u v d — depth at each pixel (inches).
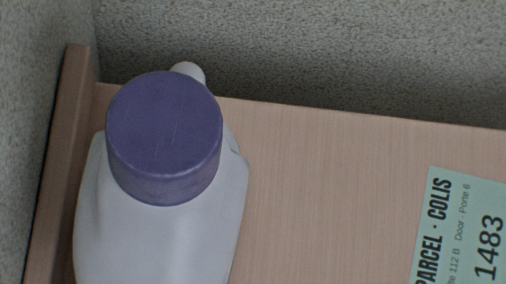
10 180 22.94
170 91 19.04
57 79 27.97
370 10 32.01
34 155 25.69
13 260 24.44
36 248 25.91
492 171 30.27
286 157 29.92
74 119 27.30
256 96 38.78
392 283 28.75
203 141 18.72
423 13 31.88
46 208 26.32
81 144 28.56
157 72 19.16
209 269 20.86
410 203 29.69
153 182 18.57
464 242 29.35
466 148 30.48
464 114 38.55
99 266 20.60
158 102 18.94
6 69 21.16
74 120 27.29
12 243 24.06
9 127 22.33
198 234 20.53
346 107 38.95
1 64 20.63
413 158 30.23
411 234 29.34
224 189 20.84
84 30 32.32
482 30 32.52
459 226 29.52
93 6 33.46
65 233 27.33
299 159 29.93
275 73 36.80
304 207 29.39
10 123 22.38
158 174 18.41
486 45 33.44
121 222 20.39
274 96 38.63
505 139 30.70
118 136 18.63
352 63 35.52
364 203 29.58
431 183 29.95
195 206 20.39
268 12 32.76
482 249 29.32
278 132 30.19
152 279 20.44
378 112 39.10
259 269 28.60
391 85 36.84
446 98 37.41
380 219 29.44
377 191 29.75
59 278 27.15
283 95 38.47
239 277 28.47
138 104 18.89
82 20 31.53
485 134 30.70
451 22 32.24
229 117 30.25
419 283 28.79
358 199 29.61
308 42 34.39
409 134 30.51
